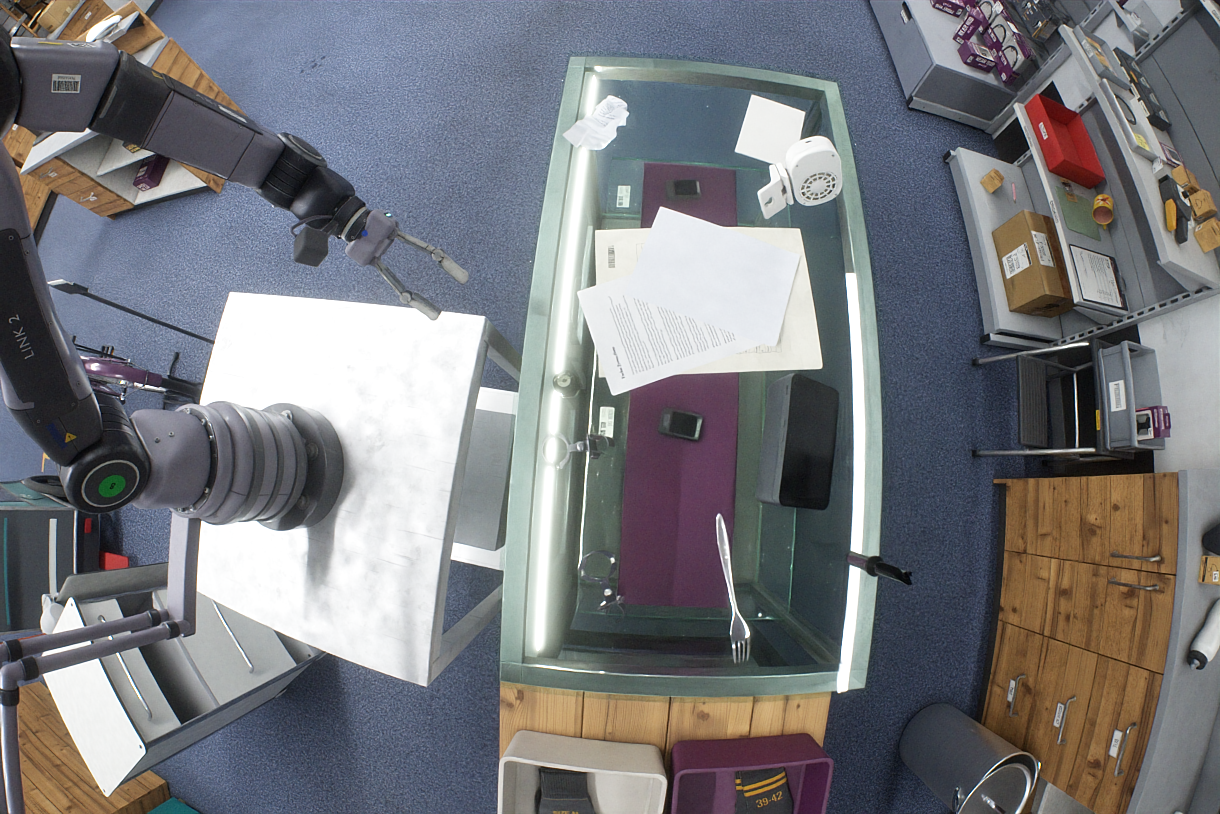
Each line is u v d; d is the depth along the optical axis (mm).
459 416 619
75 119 127
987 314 1528
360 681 1350
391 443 613
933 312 1585
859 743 1293
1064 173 1142
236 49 2002
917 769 1130
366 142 1760
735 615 478
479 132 1747
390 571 580
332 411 622
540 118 1755
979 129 1777
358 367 634
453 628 722
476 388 659
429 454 610
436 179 1705
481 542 1208
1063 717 822
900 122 1765
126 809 882
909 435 1500
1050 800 790
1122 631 740
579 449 506
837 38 1873
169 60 1173
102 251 1733
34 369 168
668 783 622
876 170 1706
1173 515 659
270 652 1096
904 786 1243
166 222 1736
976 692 1306
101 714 516
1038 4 1043
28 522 873
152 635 321
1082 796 651
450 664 1370
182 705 770
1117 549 827
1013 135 1613
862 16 1923
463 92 1798
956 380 1535
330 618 565
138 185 1604
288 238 1676
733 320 553
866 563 447
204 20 2146
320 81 1865
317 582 575
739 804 600
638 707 650
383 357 636
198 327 1610
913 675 1336
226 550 580
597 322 555
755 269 566
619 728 643
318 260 308
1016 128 1581
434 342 639
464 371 631
